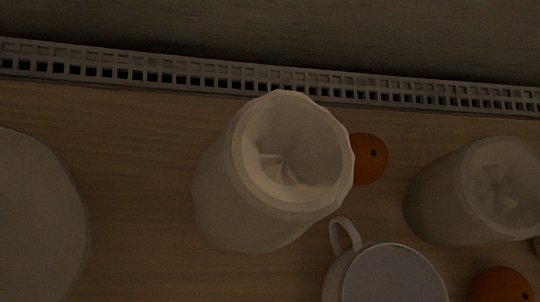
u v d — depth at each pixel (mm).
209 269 409
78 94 428
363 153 420
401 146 490
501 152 402
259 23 505
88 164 412
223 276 410
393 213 465
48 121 415
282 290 418
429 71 620
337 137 270
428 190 419
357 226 452
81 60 474
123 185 413
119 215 405
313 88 536
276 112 269
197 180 314
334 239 411
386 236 456
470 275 465
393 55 578
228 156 251
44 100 420
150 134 432
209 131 446
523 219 389
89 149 416
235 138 253
